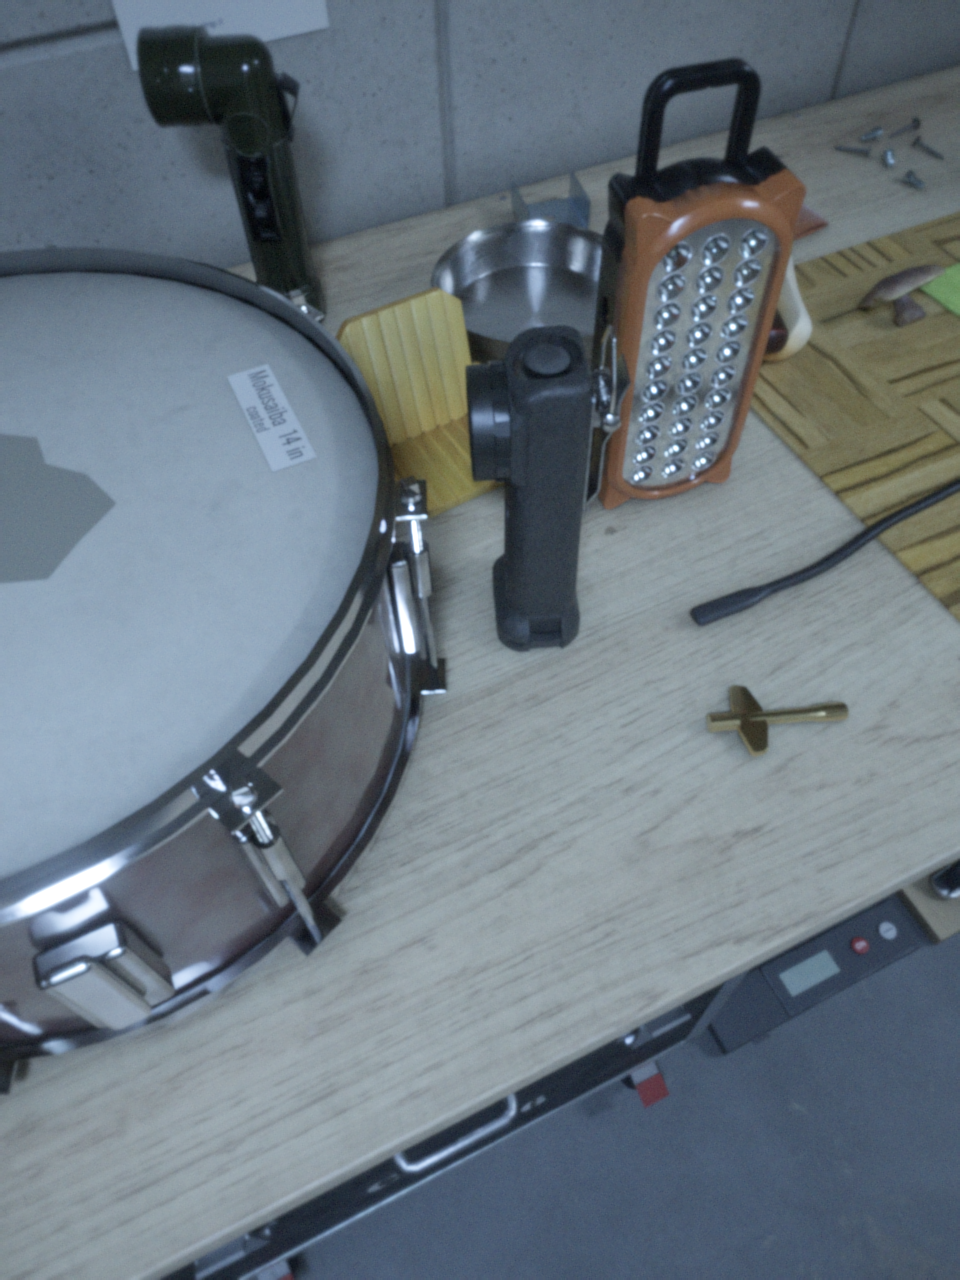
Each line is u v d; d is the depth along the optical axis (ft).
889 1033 3.862
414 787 1.541
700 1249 3.442
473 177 2.570
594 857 1.461
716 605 1.706
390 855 1.472
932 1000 3.933
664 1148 3.638
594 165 2.709
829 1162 3.595
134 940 1.081
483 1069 1.285
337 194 2.437
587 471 1.415
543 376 1.276
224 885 1.172
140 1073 1.294
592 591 1.774
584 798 1.521
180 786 0.955
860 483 1.907
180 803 0.961
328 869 1.398
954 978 3.983
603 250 1.538
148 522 1.223
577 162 2.677
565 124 2.570
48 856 0.952
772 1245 3.443
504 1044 1.303
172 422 1.338
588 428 1.324
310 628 1.113
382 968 1.370
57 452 1.307
